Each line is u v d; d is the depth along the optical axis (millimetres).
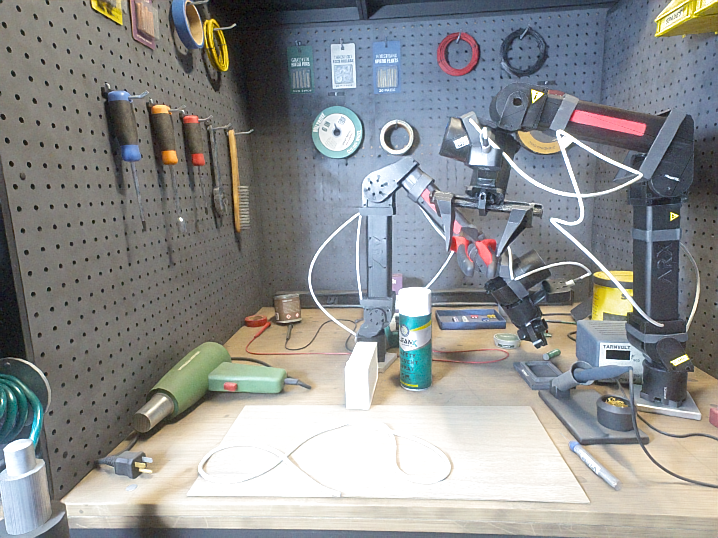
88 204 664
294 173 1437
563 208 1401
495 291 907
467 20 1329
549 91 1320
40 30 587
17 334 548
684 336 740
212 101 1129
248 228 1260
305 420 767
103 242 696
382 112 1388
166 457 684
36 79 577
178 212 868
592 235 1404
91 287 667
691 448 670
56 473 597
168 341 885
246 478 616
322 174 1451
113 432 713
